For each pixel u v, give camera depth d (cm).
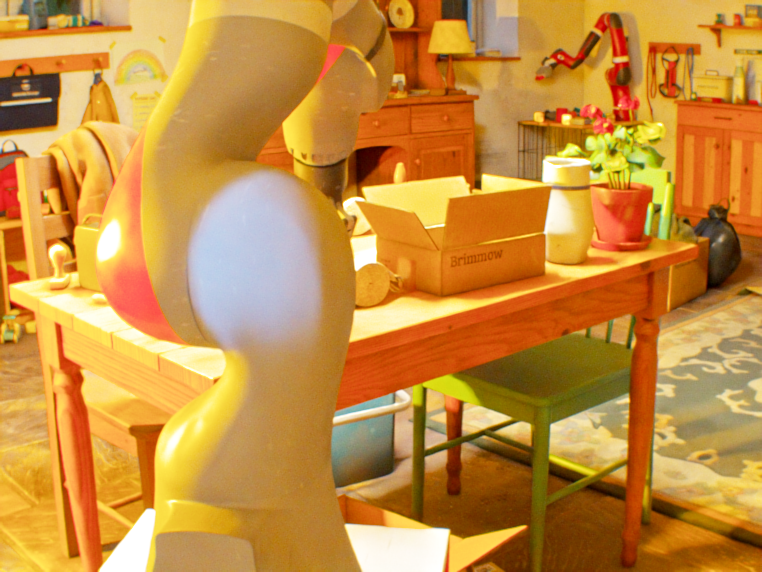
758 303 444.2
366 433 269.3
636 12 683.1
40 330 212.6
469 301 162.2
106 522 247.1
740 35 625.3
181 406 145.9
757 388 333.6
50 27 477.2
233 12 85.9
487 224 167.5
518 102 682.5
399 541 112.2
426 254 166.1
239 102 87.1
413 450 238.7
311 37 88.5
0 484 267.5
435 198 186.5
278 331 83.3
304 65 88.8
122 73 476.8
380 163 571.8
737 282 489.5
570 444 291.9
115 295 87.3
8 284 424.4
